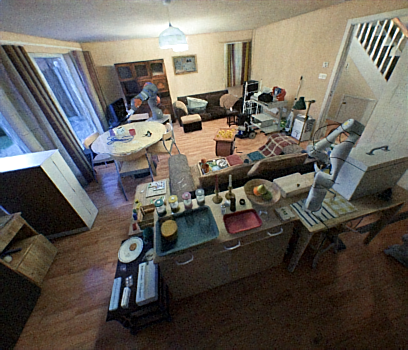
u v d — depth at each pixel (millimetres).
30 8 1379
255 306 1332
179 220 1199
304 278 1461
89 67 3790
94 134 2855
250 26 4124
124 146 2382
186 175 1827
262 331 1212
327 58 2818
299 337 1172
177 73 4844
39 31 2259
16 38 2211
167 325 1283
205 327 1256
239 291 1423
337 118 4080
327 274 1471
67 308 1428
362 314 1241
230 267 1282
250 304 1345
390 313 1232
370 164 1100
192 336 1222
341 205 1234
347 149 1051
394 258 1529
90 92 3825
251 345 1160
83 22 2021
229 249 1068
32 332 1318
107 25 2326
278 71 4063
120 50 4260
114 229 2058
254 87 4994
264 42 4368
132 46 4279
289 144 2157
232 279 1413
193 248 1023
